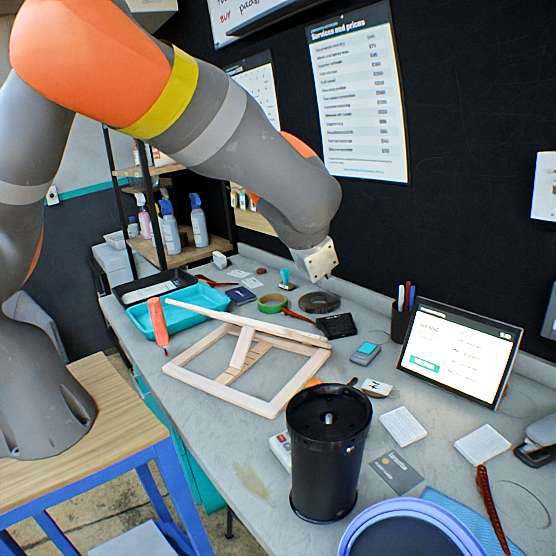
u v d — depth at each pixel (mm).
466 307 714
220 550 1146
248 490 515
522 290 574
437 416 569
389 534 383
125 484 1518
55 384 612
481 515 376
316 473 385
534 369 564
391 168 799
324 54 845
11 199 414
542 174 463
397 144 759
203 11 1262
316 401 435
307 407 428
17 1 1591
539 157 460
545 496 384
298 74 968
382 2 629
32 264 590
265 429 642
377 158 827
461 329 597
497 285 627
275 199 492
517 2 447
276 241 1349
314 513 419
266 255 1408
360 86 789
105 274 2031
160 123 378
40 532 1237
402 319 780
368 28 692
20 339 563
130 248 2003
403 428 557
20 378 556
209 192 1718
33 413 570
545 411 500
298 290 1177
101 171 2319
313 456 376
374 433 576
